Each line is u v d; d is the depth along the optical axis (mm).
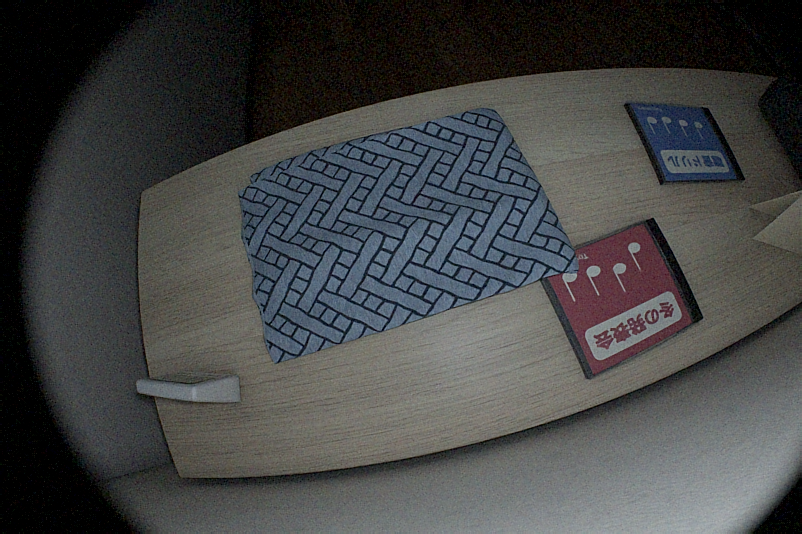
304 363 326
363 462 301
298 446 306
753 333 342
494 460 263
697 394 241
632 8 1463
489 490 201
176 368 327
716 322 320
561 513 141
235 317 339
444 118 367
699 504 97
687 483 120
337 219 354
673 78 406
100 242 434
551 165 369
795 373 166
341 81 1322
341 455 303
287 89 1329
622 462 178
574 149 374
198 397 249
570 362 319
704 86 404
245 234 347
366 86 1307
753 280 329
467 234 338
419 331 331
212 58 954
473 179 358
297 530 173
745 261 335
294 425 311
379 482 266
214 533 159
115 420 355
